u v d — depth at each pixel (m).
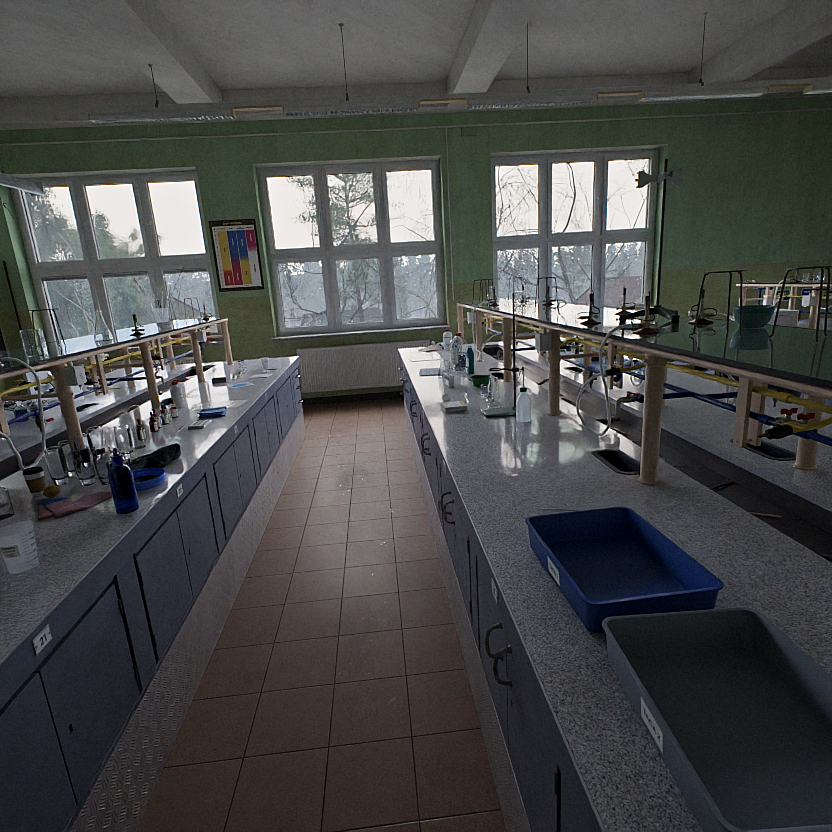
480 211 6.782
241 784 1.733
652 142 6.755
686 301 7.319
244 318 6.860
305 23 4.610
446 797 1.646
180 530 2.119
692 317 2.128
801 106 6.805
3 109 5.867
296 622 2.547
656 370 1.658
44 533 1.672
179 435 2.733
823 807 0.695
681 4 4.707
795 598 1.125
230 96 6.024
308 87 6.069
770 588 1.163
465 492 1.782
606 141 6.704
